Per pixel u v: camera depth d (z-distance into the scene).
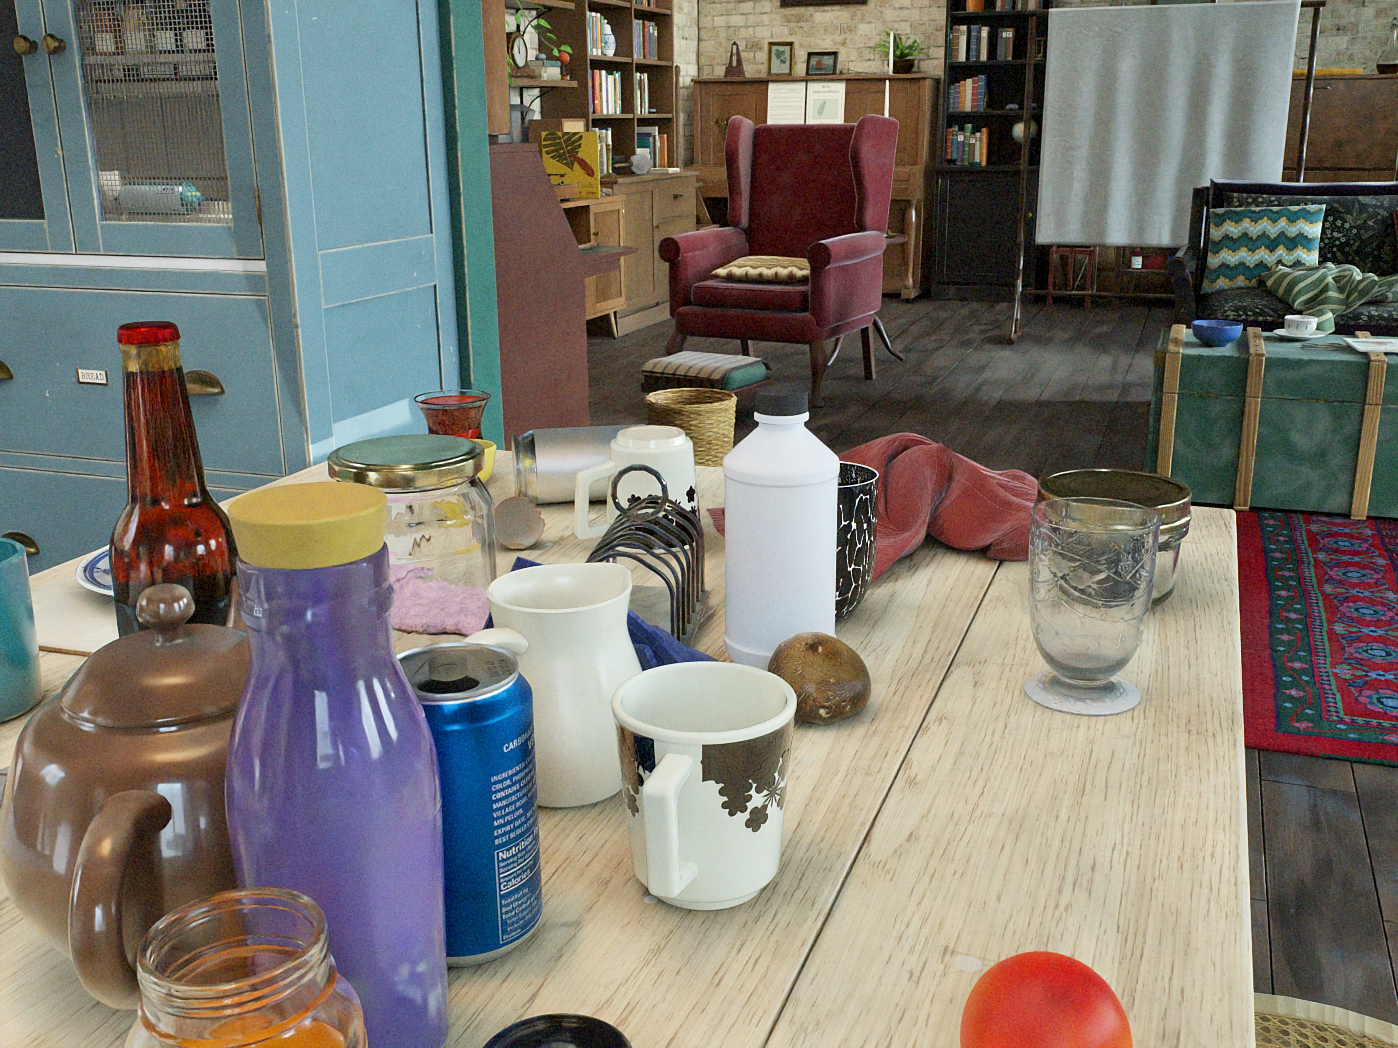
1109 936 0.570
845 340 6.963
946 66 8.184
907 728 0.765
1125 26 6.357
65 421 2.605
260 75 2.261
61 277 2.516
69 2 2.350
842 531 0.888
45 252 2.513
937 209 8.309
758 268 5.434
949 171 8.225
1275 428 3.798
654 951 0.562
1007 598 0.969
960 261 8.354
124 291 2.475
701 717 0.630
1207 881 0.610
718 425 3.965
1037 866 0.623
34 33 2.390
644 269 7.414
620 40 7.303
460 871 0.532
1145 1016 0.519
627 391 5.711
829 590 0.817
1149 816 0.667
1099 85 6.466
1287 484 3.826
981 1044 0.458
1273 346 3.917
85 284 2.501
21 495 2.695
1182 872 0.617
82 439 2.603
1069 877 0.614
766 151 5.897
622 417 5.217
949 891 0.604
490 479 1.304
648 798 0.534
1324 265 4.528
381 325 2.619
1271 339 4.039
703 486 1.272
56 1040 0.511
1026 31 8.217
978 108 8.223
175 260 2.423
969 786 0.698
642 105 7.546
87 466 2.617
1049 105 6.562
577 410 3.451
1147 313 7.810
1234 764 0.719
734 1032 0.512
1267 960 1.835
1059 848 0.638
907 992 0.534
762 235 5.943
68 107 2.408
